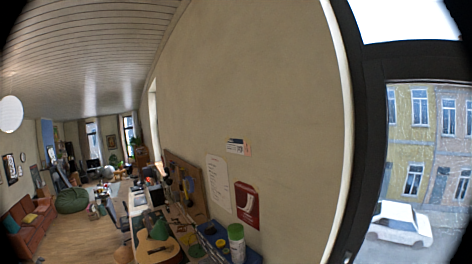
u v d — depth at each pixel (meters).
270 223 0.493
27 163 1.395
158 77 1.675
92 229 1.899
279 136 0.422
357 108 0.370
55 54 0.647
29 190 1.254
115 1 0.546
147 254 0.821
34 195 1.417
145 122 3.712
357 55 0.328
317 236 0.342
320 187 0.335
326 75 0.285
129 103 4.361
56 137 3.349
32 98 0.998
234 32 0.494
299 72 0.337
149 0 0.682
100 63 1.315
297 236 0.400
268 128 0.450
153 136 2.792
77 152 4.685
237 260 0.509
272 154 0.452
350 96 0.332
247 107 0.509
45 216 1.237
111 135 5.854
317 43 0.280
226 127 0.625
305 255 0.374
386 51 0.247
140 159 3.532
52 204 1.697
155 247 0.914
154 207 1.740
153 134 2.791
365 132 0.359
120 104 4.169
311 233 0.358
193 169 0.951
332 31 0.257
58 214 1.872
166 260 0.806
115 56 1.311
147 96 2.805
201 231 0.755
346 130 0.285
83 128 4.820
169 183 1.417
